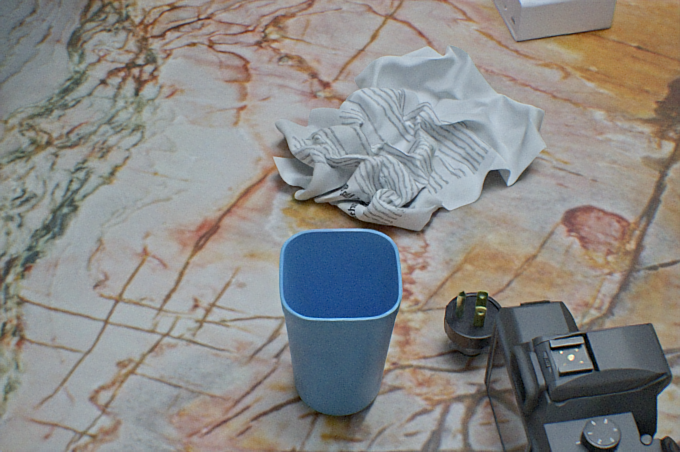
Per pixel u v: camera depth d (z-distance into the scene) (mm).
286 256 678
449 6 992
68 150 869
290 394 728
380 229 821
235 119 893
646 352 639
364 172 811
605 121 900
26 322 761
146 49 948
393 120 868
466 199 839
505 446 694
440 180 850
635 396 633
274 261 800
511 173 856
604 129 893
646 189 851
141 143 875
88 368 738
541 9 942
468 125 866
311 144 843
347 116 856
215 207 832
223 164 861
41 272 790
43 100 905
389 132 868
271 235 816
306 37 960
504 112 881
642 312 775
